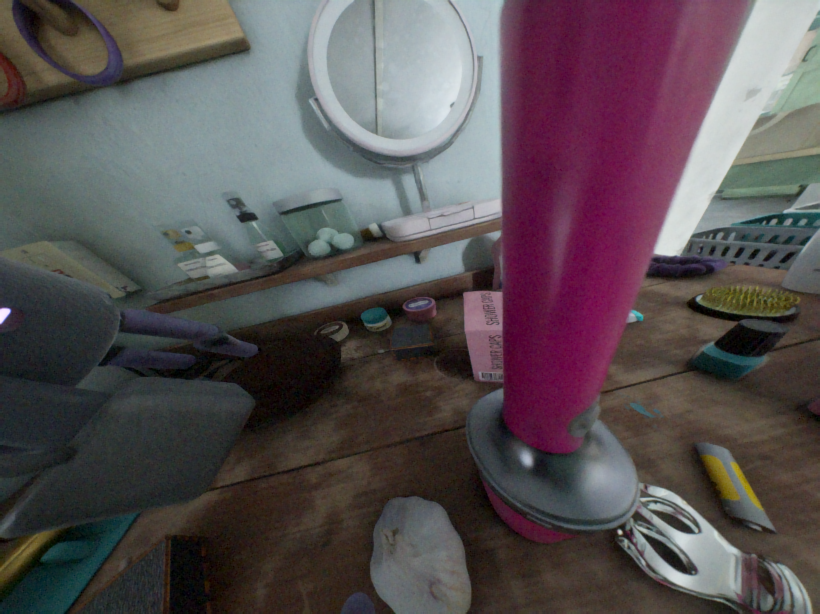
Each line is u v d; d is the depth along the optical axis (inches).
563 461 2.50
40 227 11.39
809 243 9.30
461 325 13.81
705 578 3.76
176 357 6.00
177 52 8.26
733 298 9.60
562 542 4.97
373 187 12.60
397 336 12.14
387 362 12.16
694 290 11.80
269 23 8.56
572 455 2.51
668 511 4.96
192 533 6.79
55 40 7.70
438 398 9.25
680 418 6.63
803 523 4.48
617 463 2.53
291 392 11.60
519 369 2.08
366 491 6.76
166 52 8.21
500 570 4.81
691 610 3.93
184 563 5.64
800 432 5.74
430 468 6.93
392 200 13.19
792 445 5.55
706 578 3.75
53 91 8.54
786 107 83.93
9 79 7.66
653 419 6.76
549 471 2.52
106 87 8.91
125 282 13.28
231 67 9.09
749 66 11.19
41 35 7.59
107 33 7.50
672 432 6.36
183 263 11.40
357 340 15.02
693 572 4.12
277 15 8.47
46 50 7.79
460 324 13.94
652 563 3.97
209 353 17.58
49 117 9.17
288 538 6.15
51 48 7.78
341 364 12.95
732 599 3.54
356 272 15.78
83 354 2.57
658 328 9.98
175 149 10.36
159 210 11.72
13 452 2.72
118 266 13.12
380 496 6.56
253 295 15.65
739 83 11.58
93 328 2.70
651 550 4.10
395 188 12.81
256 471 8.15
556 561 4.75
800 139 33.32
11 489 10.26
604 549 4.75
